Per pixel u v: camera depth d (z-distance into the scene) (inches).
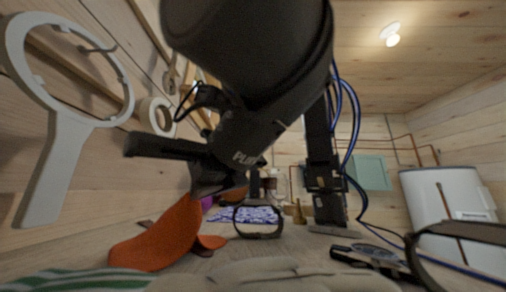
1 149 6.20
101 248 6.54
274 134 4.31
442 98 63.23
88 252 6.12
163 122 16.52
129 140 3.17
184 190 22.37
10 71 5.28
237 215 13.68
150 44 15.18
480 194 45.65
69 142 6.80
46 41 6.97
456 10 34.14
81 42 8.40
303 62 2.42
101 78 9.57
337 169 9.82
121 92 11.07
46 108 6.25
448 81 55.78
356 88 60.88
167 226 6.35
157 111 15.41
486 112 51.38
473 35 39.42
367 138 75.51
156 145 3.58
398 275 4.79
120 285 2.92
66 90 8.34
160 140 3.69
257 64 2.10
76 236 7.96
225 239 7.90
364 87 60.17
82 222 8.67
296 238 8.58
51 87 7.71
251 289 2.81
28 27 5.57
